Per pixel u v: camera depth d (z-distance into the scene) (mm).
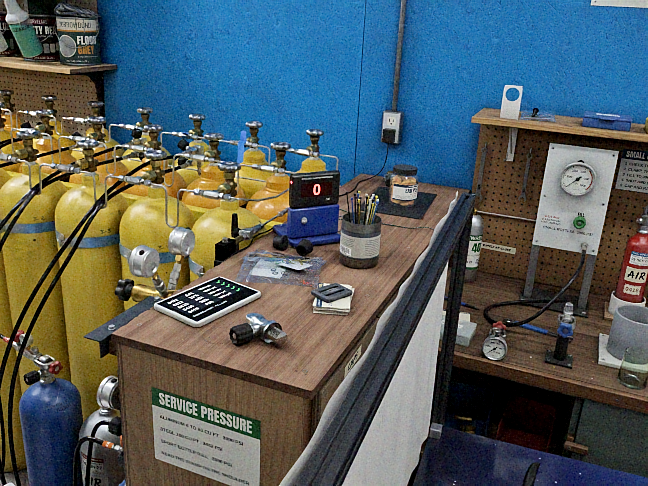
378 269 1600
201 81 2658
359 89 2399
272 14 2445
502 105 2024
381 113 2394
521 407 2128
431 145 2356
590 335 1961
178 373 1203
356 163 2495
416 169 2056
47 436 1982
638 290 2018
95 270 2028
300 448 1142
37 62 2728
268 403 1138
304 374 1136
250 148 2460
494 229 2330
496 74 2191
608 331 1991
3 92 2858
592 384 1703
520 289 2260
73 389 2046
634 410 1663
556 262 2277
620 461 1737
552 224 2073
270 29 2467
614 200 2138
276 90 2535
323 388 1151
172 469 1292
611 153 1939
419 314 913
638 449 1707
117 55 2784
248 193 2412
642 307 1850
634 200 2114
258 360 1172
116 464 1948
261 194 2125
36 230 2089
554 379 1724
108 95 2869
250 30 2501
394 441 1113
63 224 1987
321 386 1132
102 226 1990
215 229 1794
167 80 2722
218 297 1382
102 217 1985
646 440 1691
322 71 2435
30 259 2117
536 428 2126
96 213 1904
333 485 564
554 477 1515
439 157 2357
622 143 2101
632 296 2028
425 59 2270
